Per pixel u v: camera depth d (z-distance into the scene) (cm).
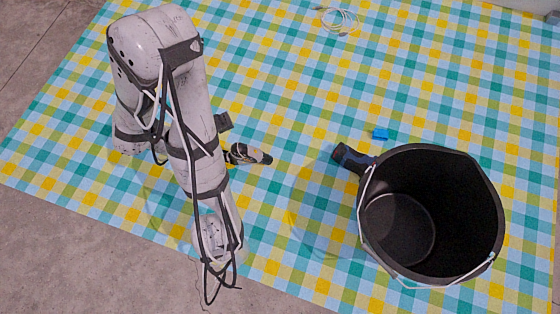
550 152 110.4
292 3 136.6
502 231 74.7
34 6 246.2
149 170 109.8
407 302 93.8
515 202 104.2
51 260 177.6
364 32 130.4
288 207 104.5
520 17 132.2
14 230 183.9
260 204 105.0
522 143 111.7
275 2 136.9
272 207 104.6
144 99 46.3
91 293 171.2
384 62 124.9
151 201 105.8
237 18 134.0
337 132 114.2
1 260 178.0
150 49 40.9
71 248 179.8
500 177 107.3
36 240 181.7
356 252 99.1
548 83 120.5
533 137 112.5
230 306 168.0
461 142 112.1
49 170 110.3
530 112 116.1
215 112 117.8
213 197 59.8
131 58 40.9
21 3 247.4
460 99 118.4
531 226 101.3
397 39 128.9
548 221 101.8
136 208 105.0
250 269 97.7
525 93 119.0
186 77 50.0
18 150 113.2
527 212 103.0
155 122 74.1
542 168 108.3
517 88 119.8
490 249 73.7
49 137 114.9
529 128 113.8
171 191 107.0
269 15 134.4
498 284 95.3
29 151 113.0
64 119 117.5
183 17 44.1
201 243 50.0
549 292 94.3
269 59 126.1
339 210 103.9
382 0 136.6
